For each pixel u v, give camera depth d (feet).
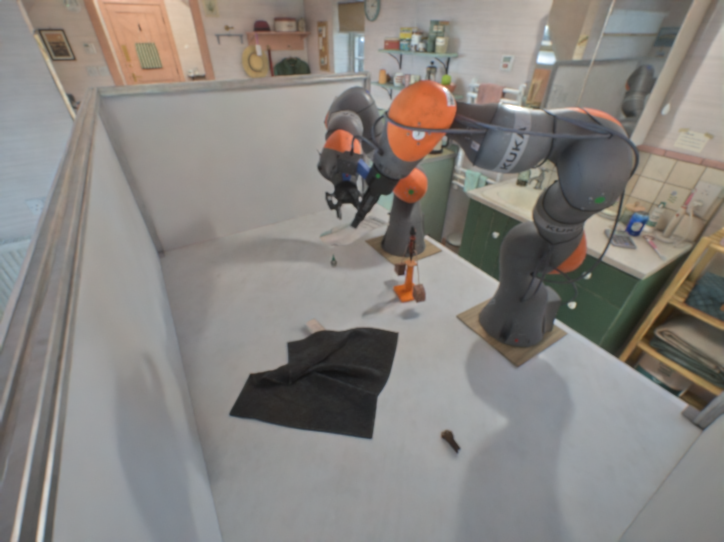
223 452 3.015
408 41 8.976
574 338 4.158
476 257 7.548
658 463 2.958
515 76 7.121
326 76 5.631
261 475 2.861
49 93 5.589
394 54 10.137
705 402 5.804
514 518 2.618
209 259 5.545
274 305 4.628
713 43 4.597
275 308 4.578
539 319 3.913
